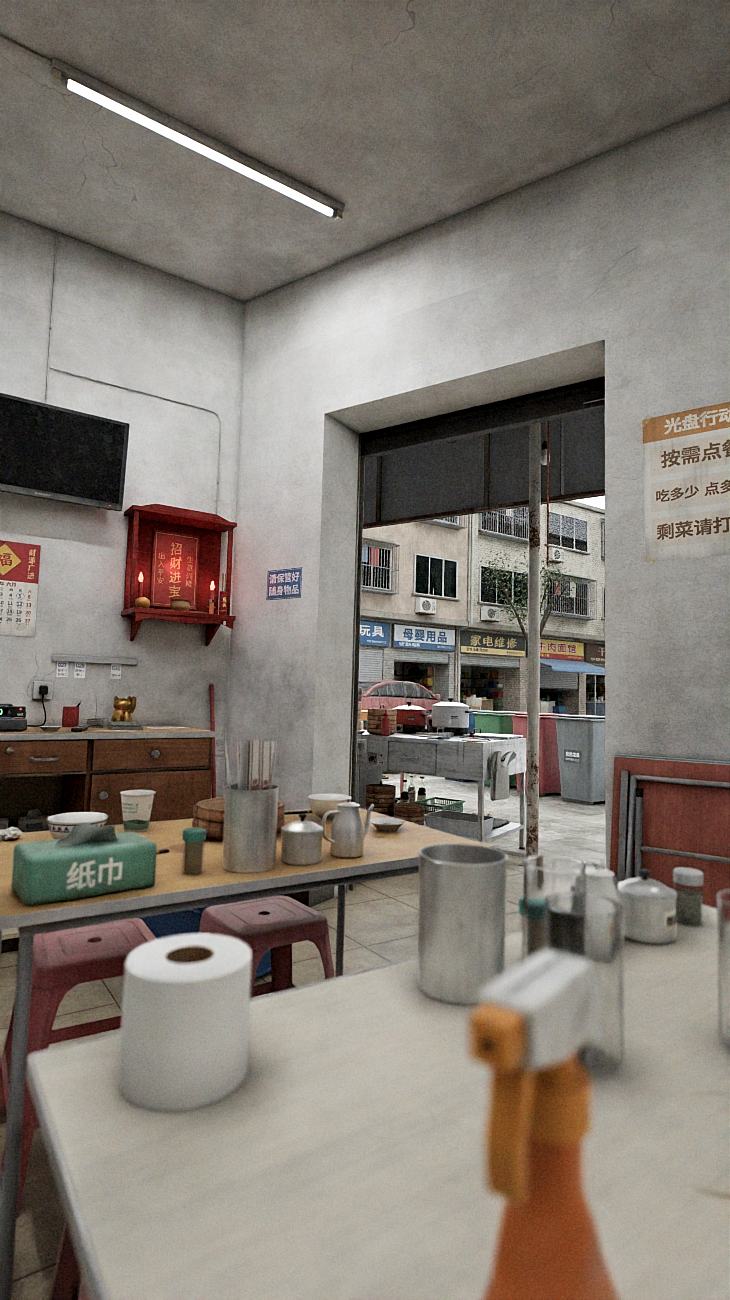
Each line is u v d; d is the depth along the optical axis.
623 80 2.443
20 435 3.069
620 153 2.729
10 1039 1.631
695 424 2.488
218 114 2.633
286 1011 0.704
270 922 1.764
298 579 3.500
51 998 1.429
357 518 3.719
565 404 3.128
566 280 2.814
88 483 3.243
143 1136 0.502
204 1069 0.542
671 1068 0.614
